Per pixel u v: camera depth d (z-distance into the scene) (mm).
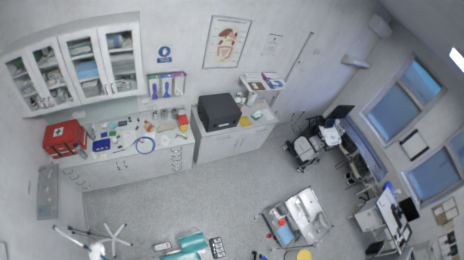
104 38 878
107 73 1092
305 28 1844
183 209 2261
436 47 1191
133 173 2007
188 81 1901
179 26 1333
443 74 1469
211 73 1941
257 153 3186
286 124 3891
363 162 2654
